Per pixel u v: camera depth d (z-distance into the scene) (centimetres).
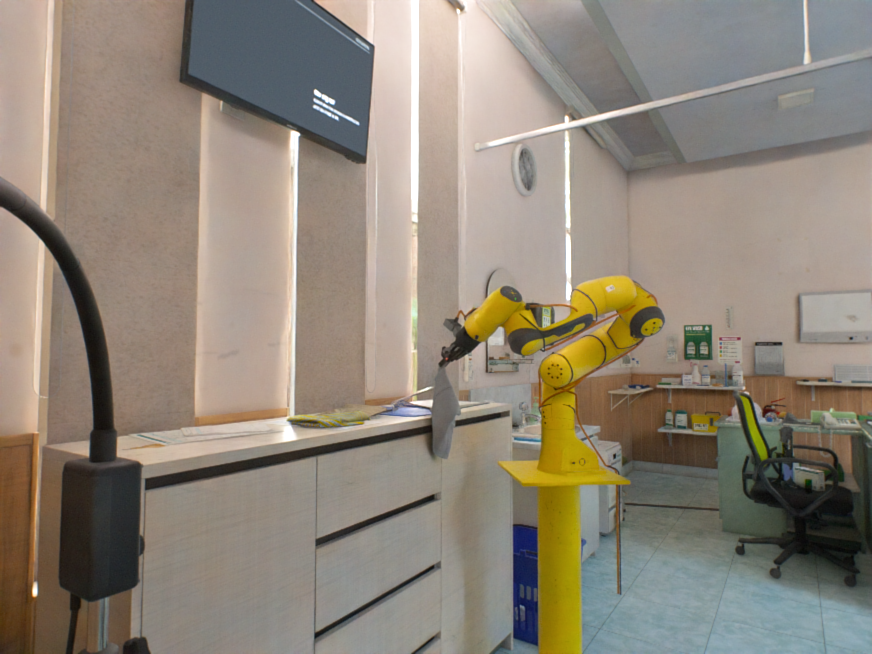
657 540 347.4
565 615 172.6
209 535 107.0
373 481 148.8
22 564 119.1
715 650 217.4
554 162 399.5
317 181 194.5
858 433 326.8
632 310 165.3
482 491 200.1
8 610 116.8
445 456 171.3
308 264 189.8
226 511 110.3
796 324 490.5
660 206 559.8
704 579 286.7
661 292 555.7
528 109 361.8
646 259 565.3
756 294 508.9
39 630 113.5
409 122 247.2
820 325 476.0
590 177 464.3
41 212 32.4
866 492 339.3
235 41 152.5
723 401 519.5
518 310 160.4
